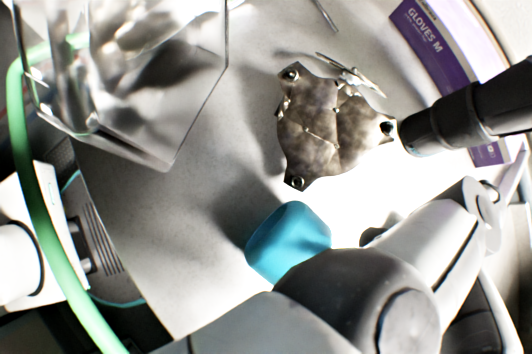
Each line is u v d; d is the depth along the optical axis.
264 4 0.213
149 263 0.173
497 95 0.102
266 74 0.204
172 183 0.183
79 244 0.714
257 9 0.211
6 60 0.933
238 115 0.197
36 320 0.729
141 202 0.177
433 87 0.239
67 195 0.765
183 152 0.187
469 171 0.237
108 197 0.173
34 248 0.293
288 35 0.212
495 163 0.203
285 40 0.211
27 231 0.300
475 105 0.130
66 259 0.147
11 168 0.917
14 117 0.137
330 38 0.220
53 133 0.999
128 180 0.177
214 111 0.194
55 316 0.883
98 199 0.171
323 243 0.139
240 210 0.189
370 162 0.212
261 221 0.191
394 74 0.229
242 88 0.199
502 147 0.185
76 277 0.148
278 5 0.215
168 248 0.177
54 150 0.992
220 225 0.186
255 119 0.199
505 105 0.097
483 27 0.258
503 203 0.055
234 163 0.192
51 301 0.297
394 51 0.234
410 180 0.218
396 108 0.224
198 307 0.176
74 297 0.136
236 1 0.197
